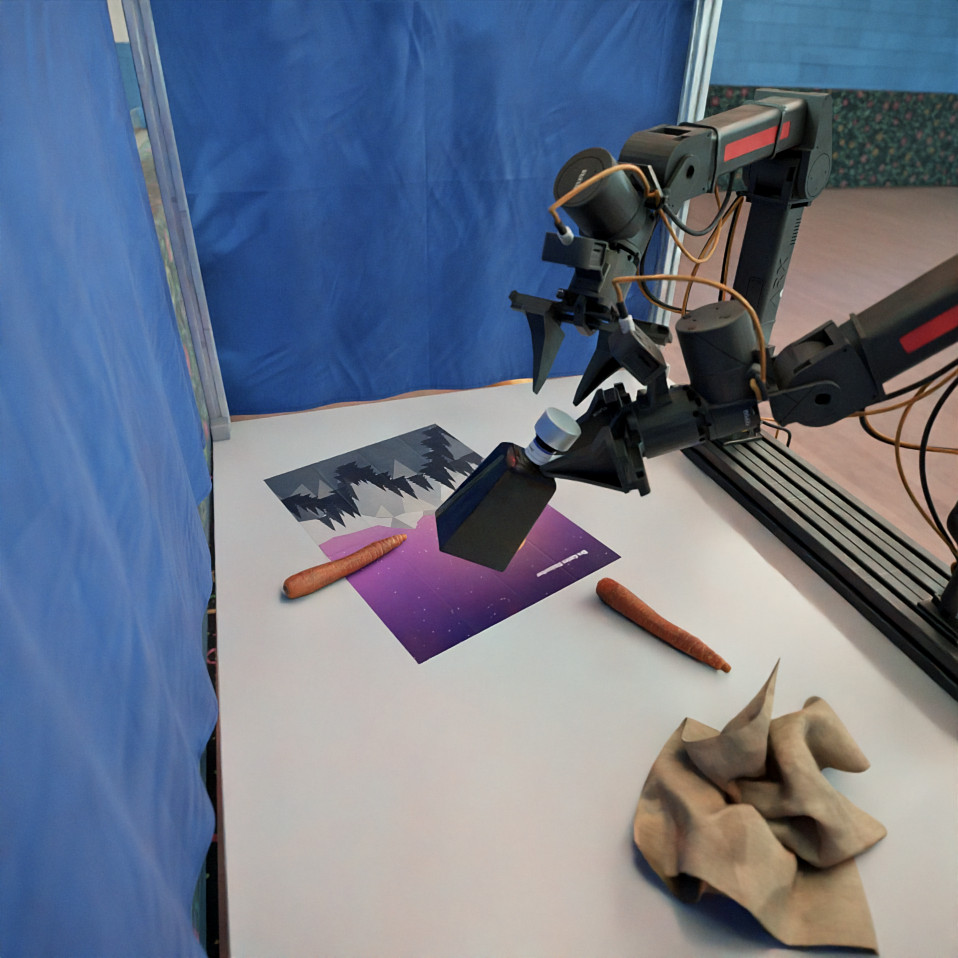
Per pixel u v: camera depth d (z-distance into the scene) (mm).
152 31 788
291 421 1121
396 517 903
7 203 326
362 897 502
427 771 592
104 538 382
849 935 468
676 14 999
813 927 478
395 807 563
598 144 1074
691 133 642
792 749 530
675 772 569
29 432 302
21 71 381
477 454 1040
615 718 641
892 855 530
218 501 928
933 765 598
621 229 636
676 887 508
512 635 729
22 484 296
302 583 758
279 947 472
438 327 1164
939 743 617
